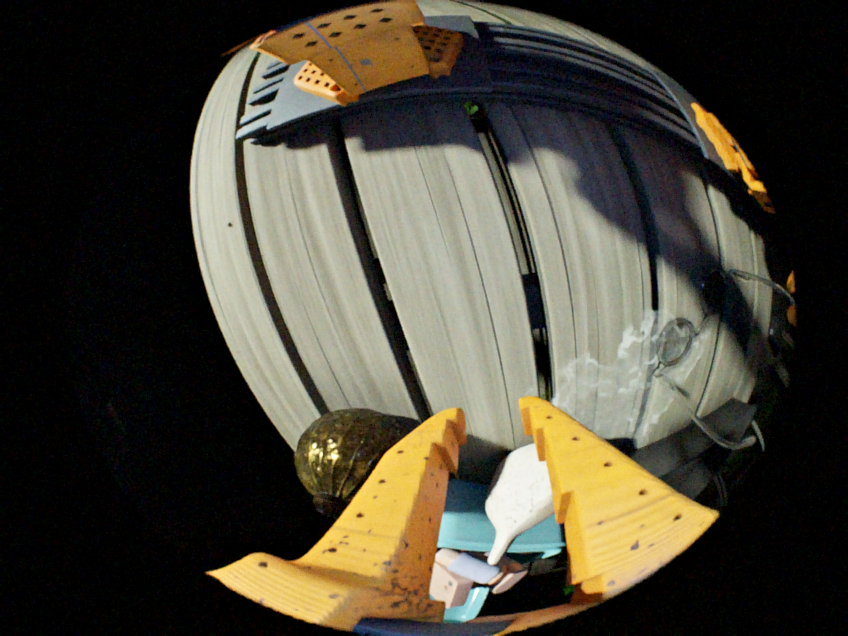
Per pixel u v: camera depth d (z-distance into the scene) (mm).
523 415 59
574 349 170
